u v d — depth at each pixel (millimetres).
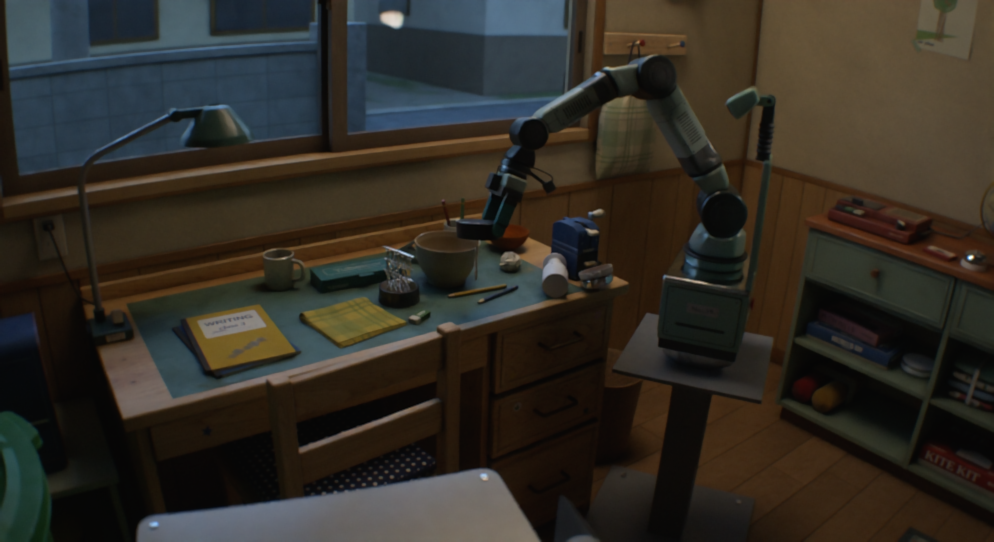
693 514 2119
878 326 2414
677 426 1903
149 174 1702
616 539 2013
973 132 2220
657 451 2460
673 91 1654
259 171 1802
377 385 1332
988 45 2107
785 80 2818
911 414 2517
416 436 1434
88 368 1663
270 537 778
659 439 2530
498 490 889
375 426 1359
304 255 1938
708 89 2781
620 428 2343
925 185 2410
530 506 1954
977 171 2233
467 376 1780
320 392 1251
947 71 2255
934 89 2311
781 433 2566
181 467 1898
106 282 1635
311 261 1947
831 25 2597
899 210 2322
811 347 2488
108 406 1721
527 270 1950
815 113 2736
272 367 1397
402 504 853
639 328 1997
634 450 2464
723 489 2256
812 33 2672
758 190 3024
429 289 1802
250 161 1847
